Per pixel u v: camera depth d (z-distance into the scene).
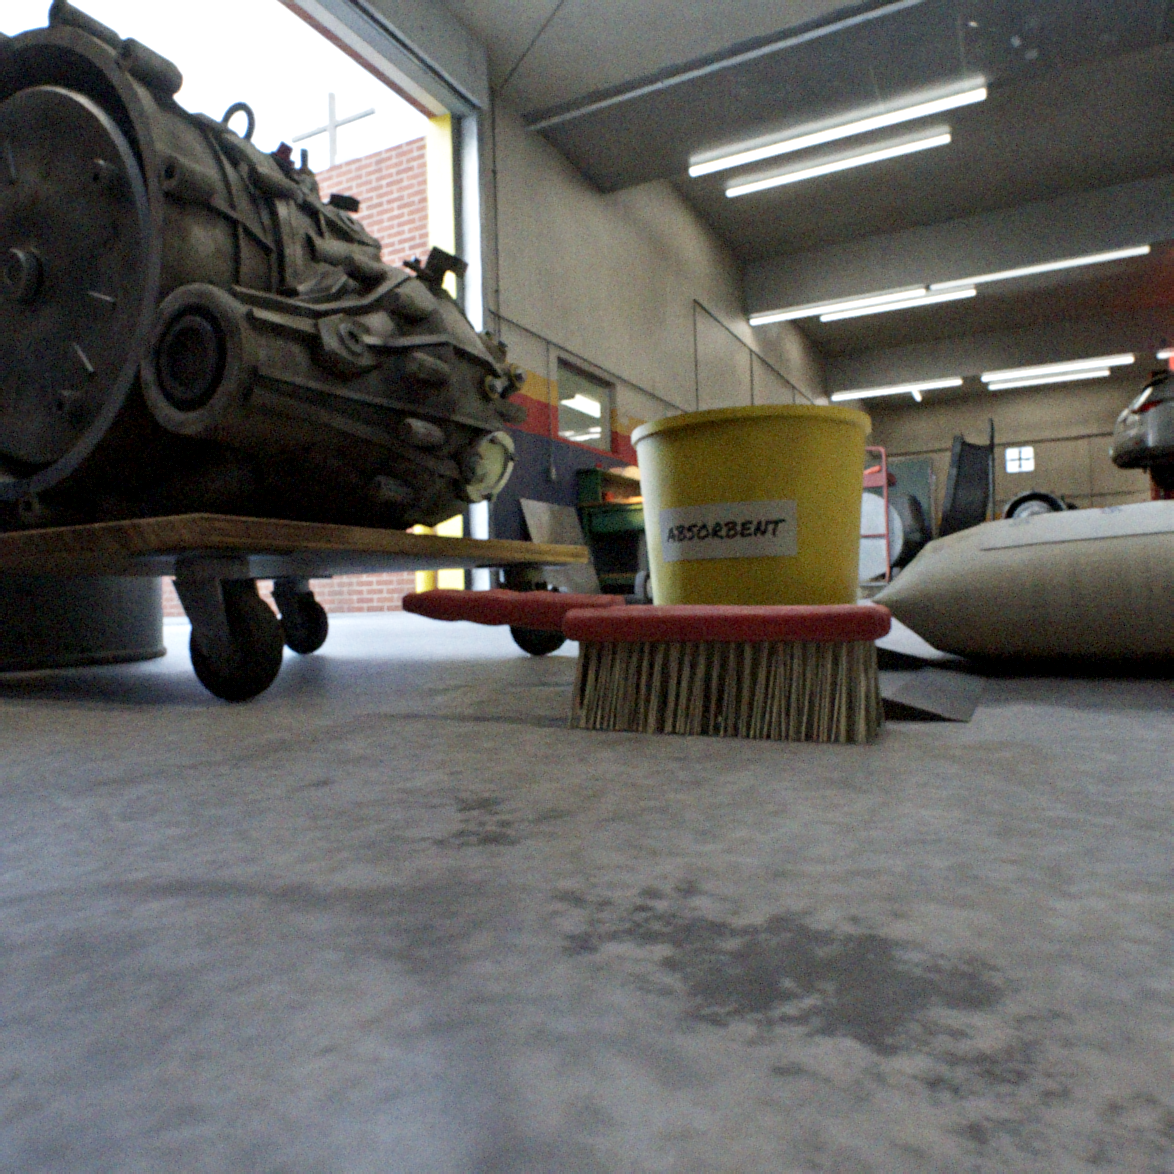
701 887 0.194
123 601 1.130
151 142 0.667
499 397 0.834
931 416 22.090
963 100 6.683
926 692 0.504
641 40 5.953
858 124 7.031
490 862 0.218
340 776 0.333
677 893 0.191
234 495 0.825
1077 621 0.590
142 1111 0.114
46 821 0.275
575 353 7.473
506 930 0.173
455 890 0.197
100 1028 0.137
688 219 10.333
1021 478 21.148
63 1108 0.115
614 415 8.328
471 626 2.292
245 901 0.194
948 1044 0.125
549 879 0.203
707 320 10.851
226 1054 0.128
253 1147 0.106
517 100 6.624
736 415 0.764
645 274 9.064
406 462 0.739
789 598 0.776
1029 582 0.601
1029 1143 0.102
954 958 0.153
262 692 0.623
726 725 0.399
